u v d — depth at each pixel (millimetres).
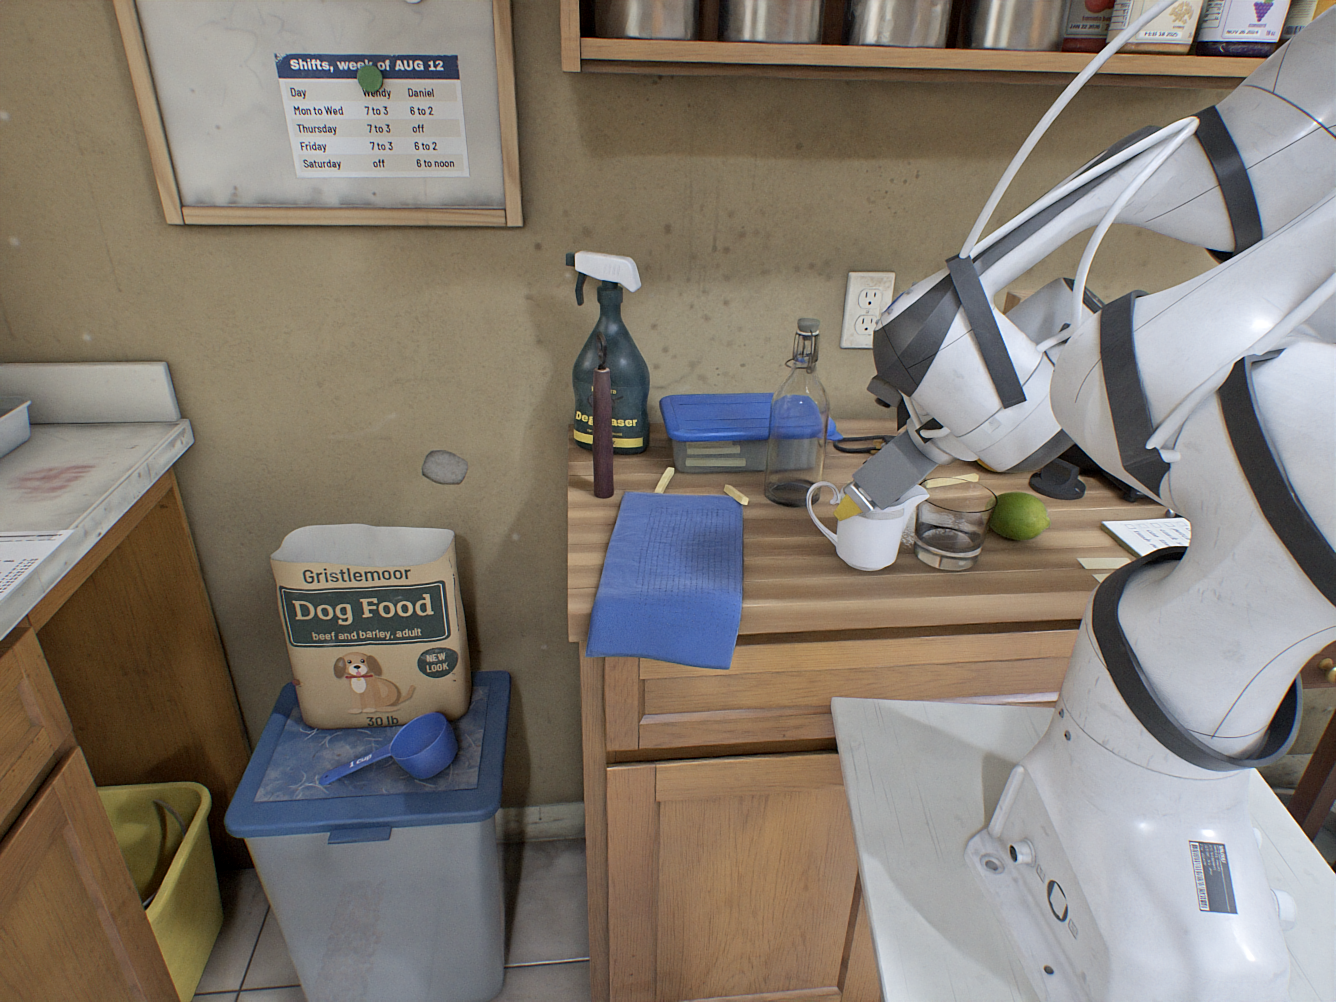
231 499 1284
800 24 895
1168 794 498
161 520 1256
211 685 1399
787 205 1175
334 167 1080
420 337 1203
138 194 1080
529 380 1250
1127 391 462
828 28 1068
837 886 1119
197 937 1387
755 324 1248
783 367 1284
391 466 1288
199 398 1209
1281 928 515
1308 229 426
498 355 1227
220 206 1087
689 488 1101
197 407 1214
